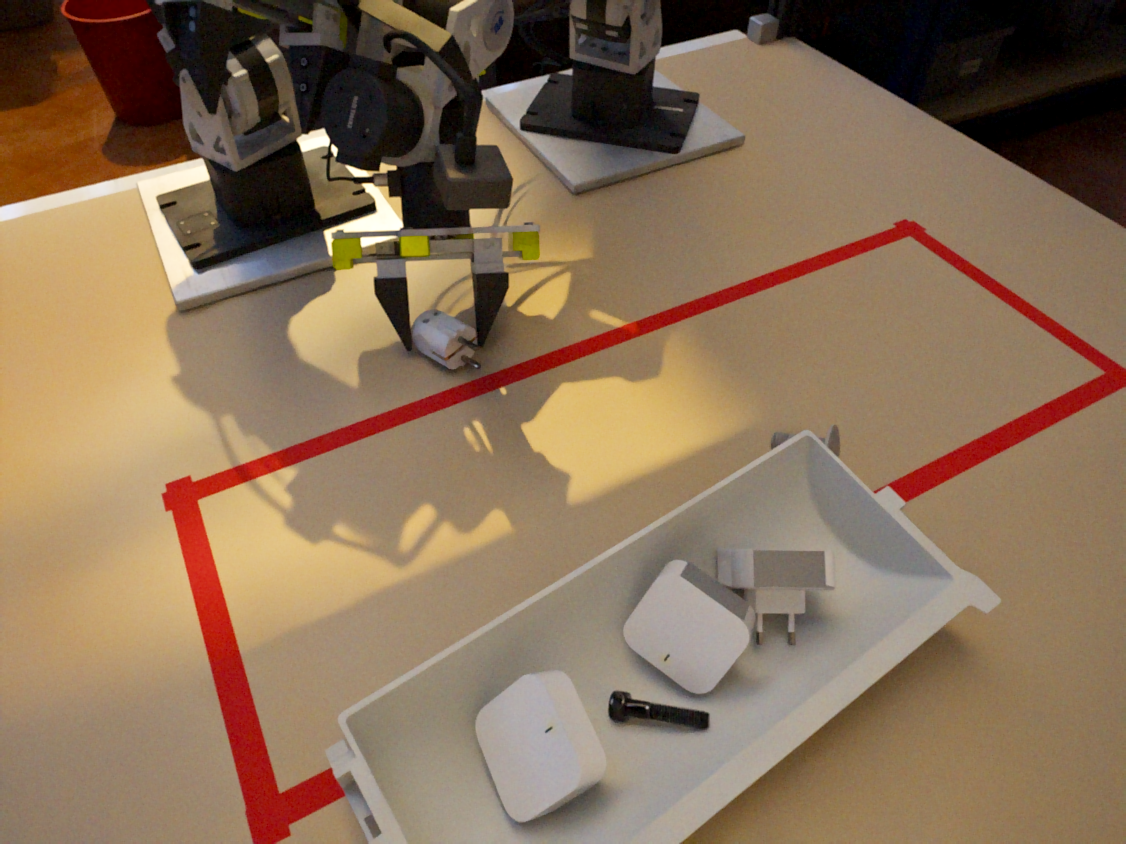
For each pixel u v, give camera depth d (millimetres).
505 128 910
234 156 691
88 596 509
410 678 403
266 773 436
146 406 620
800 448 516
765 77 996
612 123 871
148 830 417
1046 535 539
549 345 666
